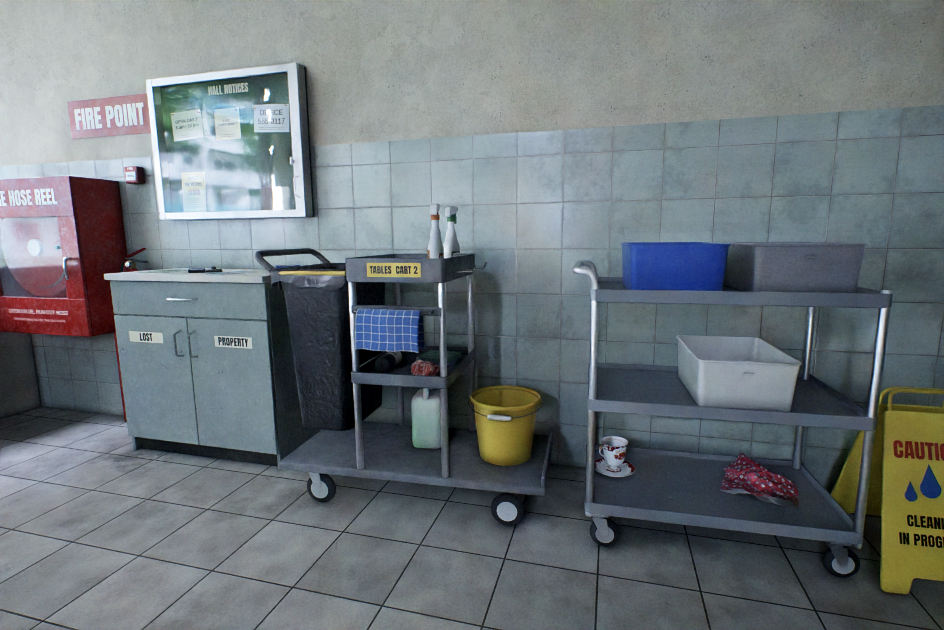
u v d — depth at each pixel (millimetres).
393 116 2290
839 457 2008
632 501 1717
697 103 1953
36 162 2909
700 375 1583
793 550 1684
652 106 1997
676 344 2110
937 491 1492
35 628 1376
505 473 1867
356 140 2357
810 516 1617
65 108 2792
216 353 2269
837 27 1798
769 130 1902
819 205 1895
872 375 1426
